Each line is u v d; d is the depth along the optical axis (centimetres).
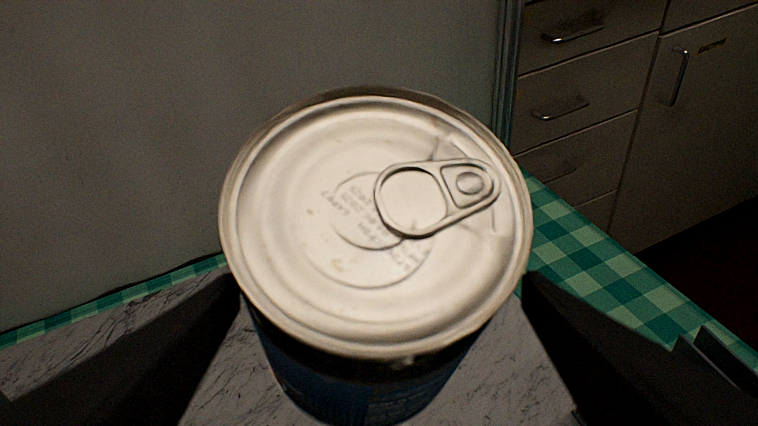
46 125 50.1
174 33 50.2
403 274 15.0
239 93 56.5
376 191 16.1
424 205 16.1
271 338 15.9
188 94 53.8
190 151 57.3
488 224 15.9
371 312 14.4
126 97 51.8
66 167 53.0
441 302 14.7
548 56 93.3
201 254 65.7
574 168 108.6
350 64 60.0
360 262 15.1
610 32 96.7
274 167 16.5
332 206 16.0
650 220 139.4
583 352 11.3
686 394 8.5
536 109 99.1
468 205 16.0
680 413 8.1
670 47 105.5
